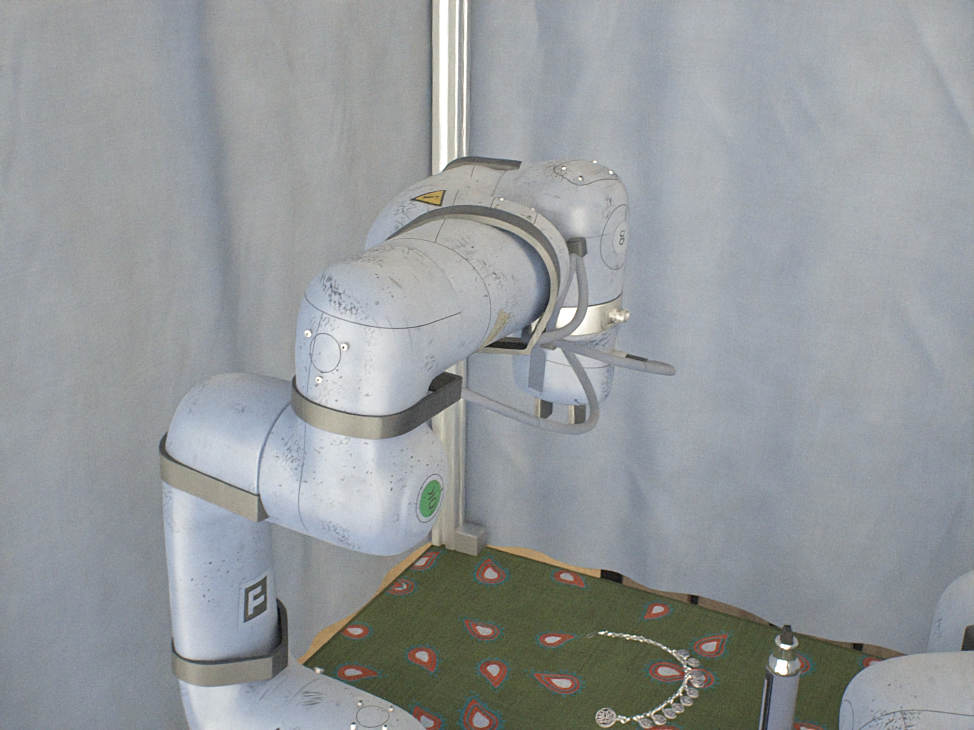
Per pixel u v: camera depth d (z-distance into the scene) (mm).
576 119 1334
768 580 1410
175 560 771
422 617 1423
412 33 1314
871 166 1213
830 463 1328
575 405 904
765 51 1224
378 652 1363
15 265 908
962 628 806
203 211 1066
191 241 1066
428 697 1295
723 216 1304
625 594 1472
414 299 666
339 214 1249
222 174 1086
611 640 1389
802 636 1402
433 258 696
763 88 1237
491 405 733
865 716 717
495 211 756
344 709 789
